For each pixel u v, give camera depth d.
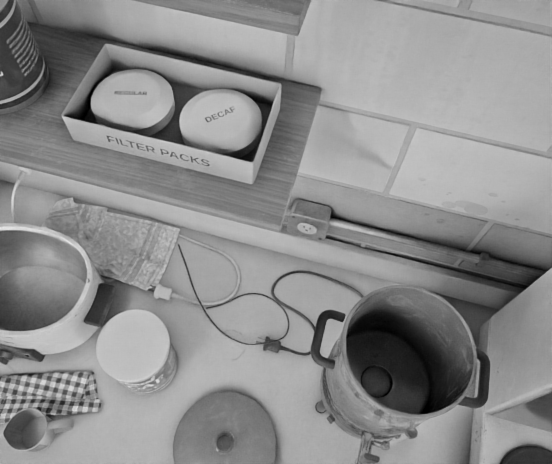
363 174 0.938
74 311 0.988
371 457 0.831
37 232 1.076
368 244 1.155
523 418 0.968
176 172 0.694
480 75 0.685
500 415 0.991
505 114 0.731
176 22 0.747
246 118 0.691
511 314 1.009
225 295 1.197
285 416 1.075
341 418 0.933
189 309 1.178
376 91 0.758
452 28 0.637
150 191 0.678
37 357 1.060
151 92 0.706
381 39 0.678
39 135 0.715
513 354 0.953
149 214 1.263
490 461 0.981
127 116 0.686
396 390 0.962
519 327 0.957
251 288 1.207
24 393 1.076
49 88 0.756
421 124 0.795
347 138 0.864
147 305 1.179
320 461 1.037
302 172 0.984
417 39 0.664
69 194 1.287
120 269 1.194
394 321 0.948
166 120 0.716
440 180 0.894
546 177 0.818
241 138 0.679
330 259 1.212
